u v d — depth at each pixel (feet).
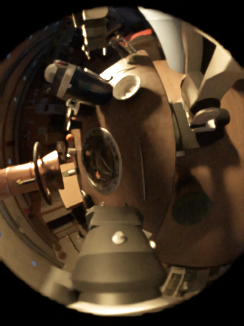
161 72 1.701
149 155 0.794
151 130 0.729
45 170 0.626
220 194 1.137
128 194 1.059
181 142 1.770
